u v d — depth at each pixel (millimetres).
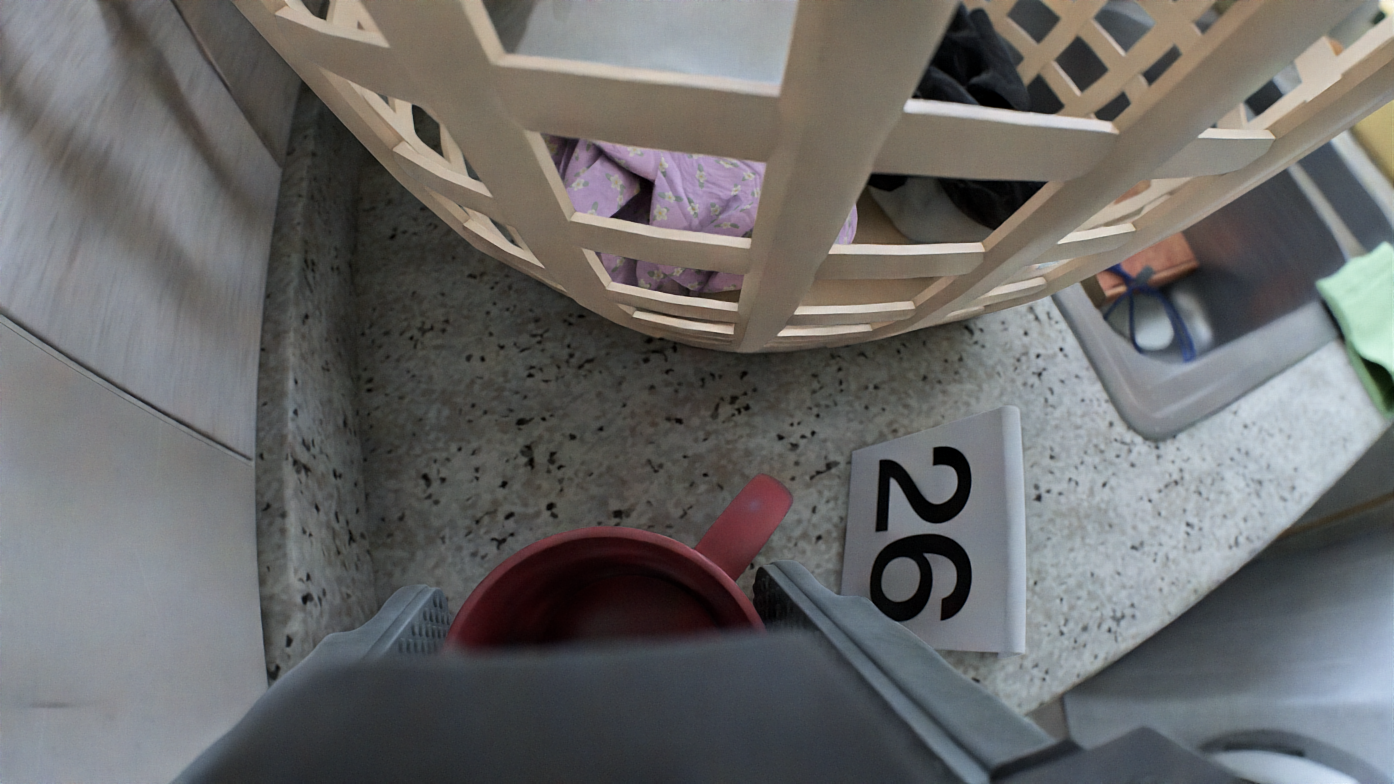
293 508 164
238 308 173
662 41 203
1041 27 484
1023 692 200
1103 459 246
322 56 79
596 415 245
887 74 56
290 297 197
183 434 131
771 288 117
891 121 66
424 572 212
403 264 277
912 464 208
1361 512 750
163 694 95
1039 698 199
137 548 103
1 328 73
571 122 75
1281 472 246
